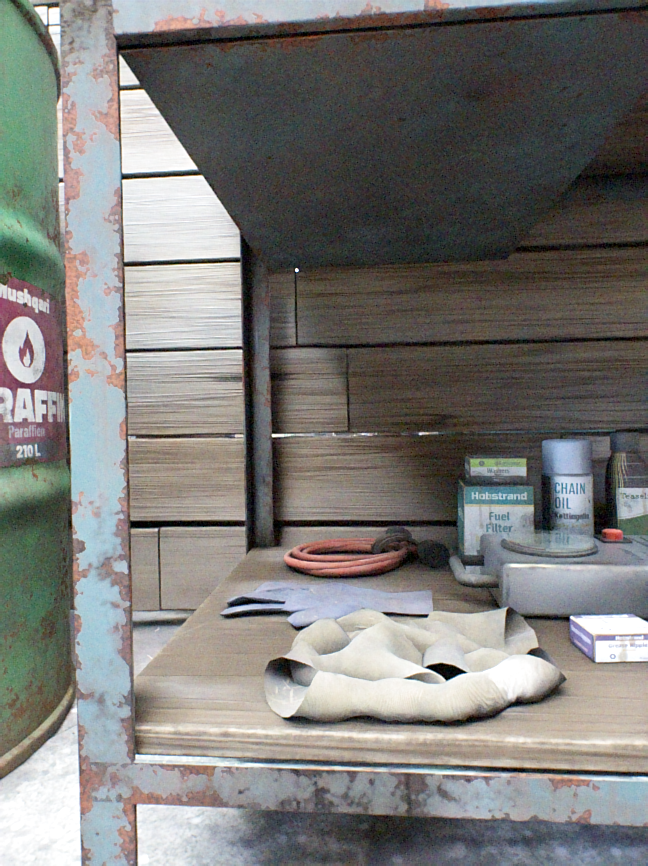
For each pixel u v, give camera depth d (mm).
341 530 959
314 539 963
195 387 975
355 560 755
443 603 626
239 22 351
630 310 911
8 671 611
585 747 356
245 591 682
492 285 929
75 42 368
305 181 575
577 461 734
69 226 371
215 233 966
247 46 367
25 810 545
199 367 974
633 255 909
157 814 536
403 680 388
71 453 374
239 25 351
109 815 377
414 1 342
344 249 805
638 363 912
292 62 384
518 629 507
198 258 970
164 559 986
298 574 754
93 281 371
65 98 370
